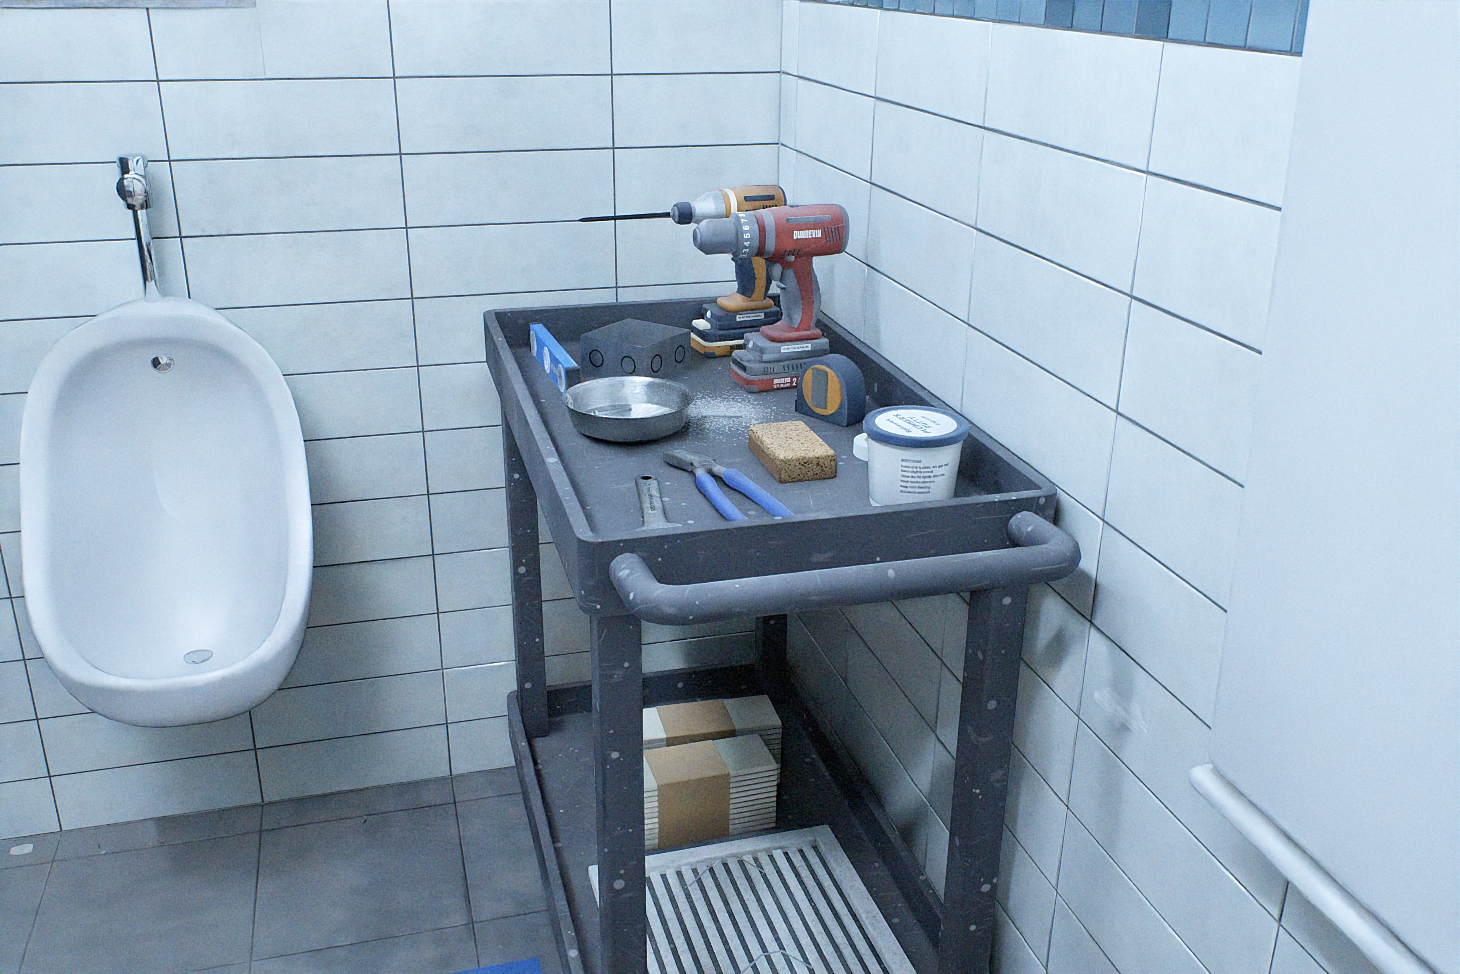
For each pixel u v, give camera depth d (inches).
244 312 74.18
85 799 82.26
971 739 52.64
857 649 73.67
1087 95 45.64
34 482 68.57
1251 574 32.32
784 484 54.17
